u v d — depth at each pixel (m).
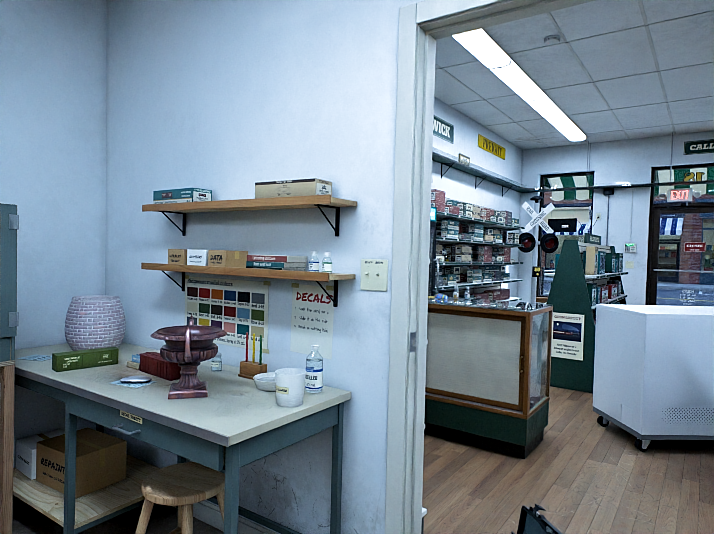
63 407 2.716
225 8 2.277
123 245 2.763
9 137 2.463
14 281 2.075
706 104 6.247
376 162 1.832
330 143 1.950
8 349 2.084
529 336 3.137
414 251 1.758
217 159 2.321
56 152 2.637
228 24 2.267
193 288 2.425
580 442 3.536
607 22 4.141
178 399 1.740
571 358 4.934
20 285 2.524
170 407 1.651
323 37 1.963
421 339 1.804
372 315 1.849
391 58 1.791
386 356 1.817
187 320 2.454
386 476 1.802
